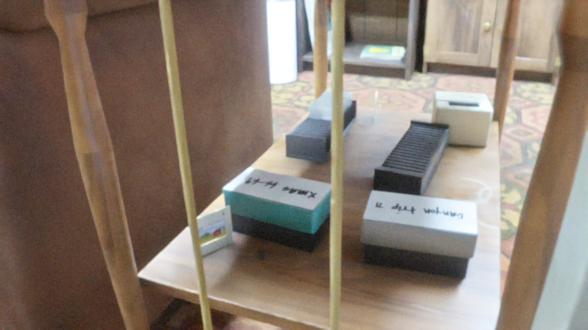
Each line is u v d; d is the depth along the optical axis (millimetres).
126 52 567
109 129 558
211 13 735
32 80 444
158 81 635
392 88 1989
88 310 559
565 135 244
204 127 765
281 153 755
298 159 733
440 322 411
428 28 2079
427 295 445
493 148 750
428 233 451
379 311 428
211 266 496
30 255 475
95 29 513
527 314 294
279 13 1962
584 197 178
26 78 437
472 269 477
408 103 1807
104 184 405
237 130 876
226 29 786
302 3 2134
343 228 556
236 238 543
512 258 295
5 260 474
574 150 245
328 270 486
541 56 1945
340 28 218
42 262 486
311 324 417
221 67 789
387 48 2246
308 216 490
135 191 620
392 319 418
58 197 495
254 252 518
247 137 920
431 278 468
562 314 181
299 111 1752
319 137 709
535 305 289
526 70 1994
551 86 1986
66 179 503
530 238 274
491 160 710
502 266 899
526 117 1644
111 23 536
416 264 474
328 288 460
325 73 963
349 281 469
